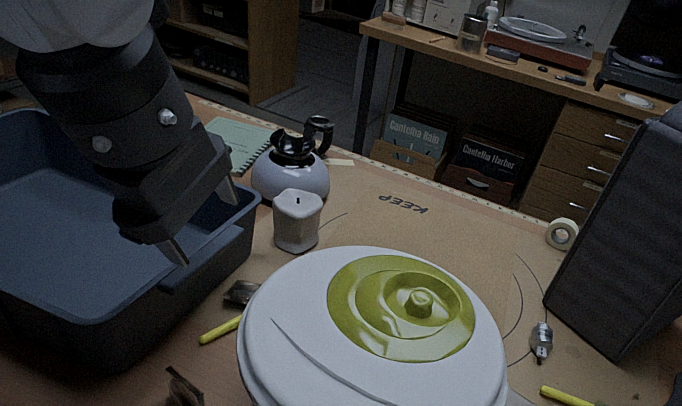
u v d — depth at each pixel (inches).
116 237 25.48
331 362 14.64
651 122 20.47
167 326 21.05
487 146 86.70
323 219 30.65
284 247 27.29
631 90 72.36
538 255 32.14
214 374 20.28
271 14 115.27
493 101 97.77
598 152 71.57
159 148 13.10
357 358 14.96
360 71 129.66
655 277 22.05
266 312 15.73
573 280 25.72
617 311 24.11
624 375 24.86
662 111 66.41
